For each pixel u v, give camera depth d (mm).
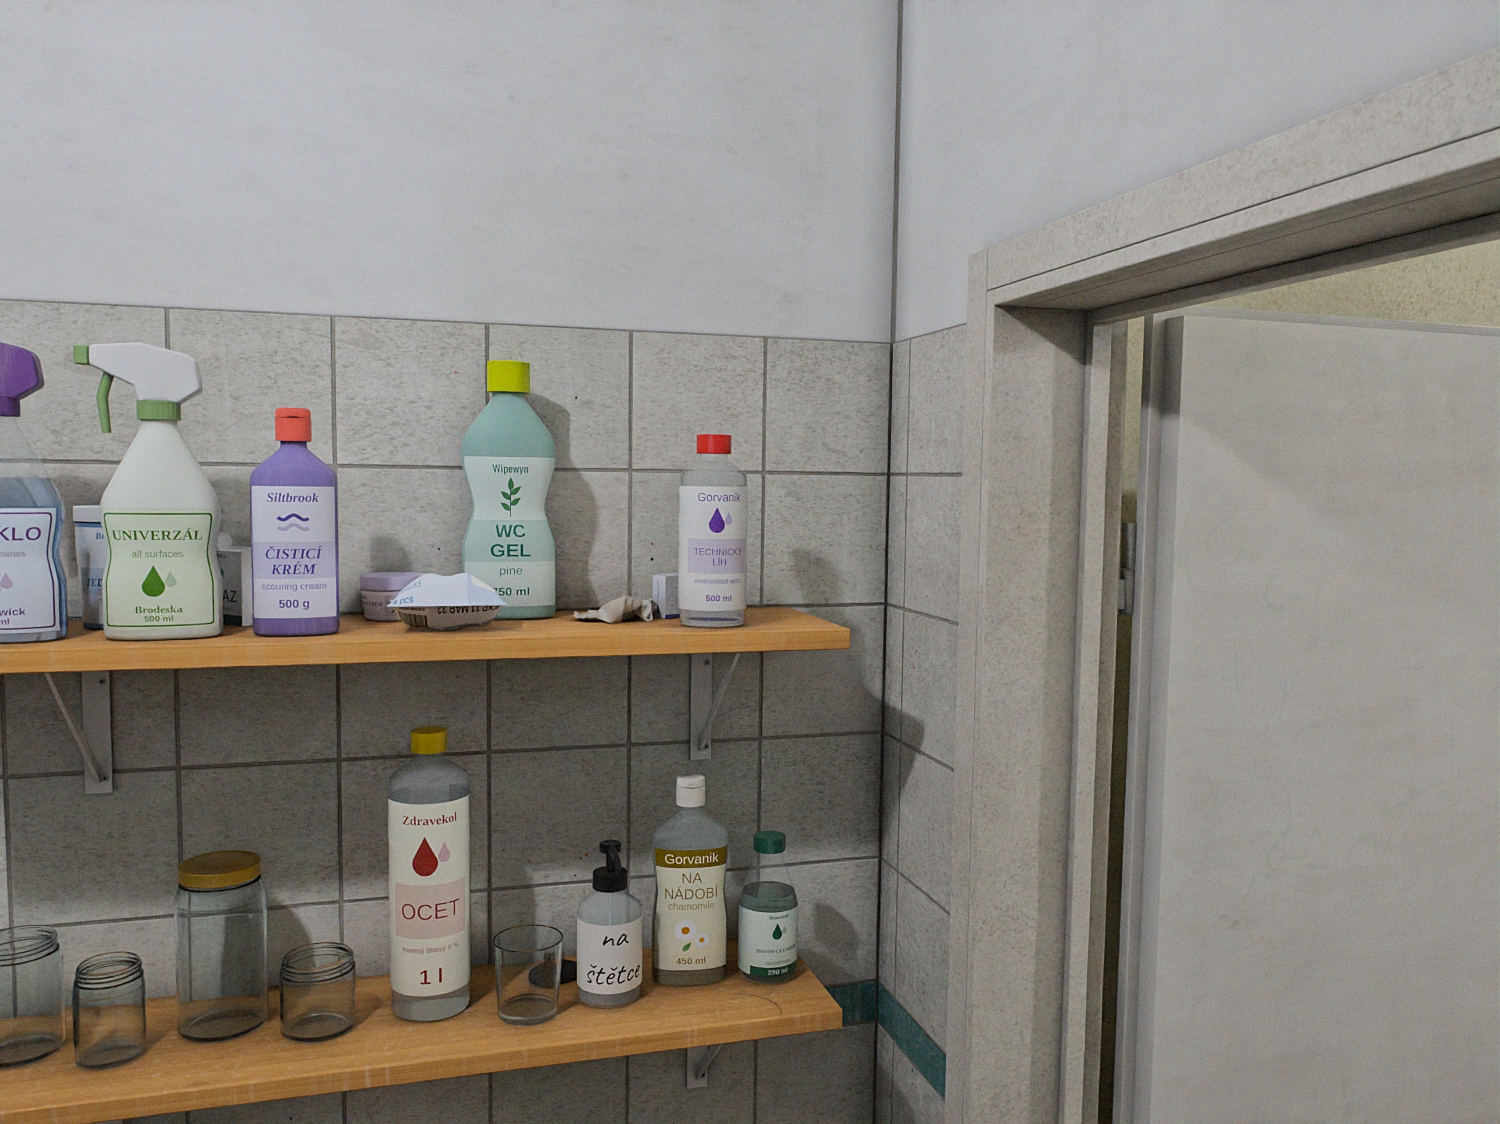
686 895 1192
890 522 1335
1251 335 1121
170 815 1154
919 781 1265
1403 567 1203
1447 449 1209
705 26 1243
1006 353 1077
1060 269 958
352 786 1200
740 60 1256
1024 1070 1143
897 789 1323
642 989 1193
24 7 1068
